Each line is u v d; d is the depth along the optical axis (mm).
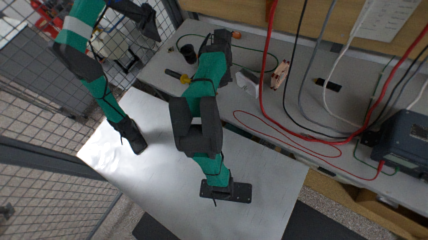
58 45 534
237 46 928
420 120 514
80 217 1595
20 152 795
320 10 672
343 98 703
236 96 812
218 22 1102
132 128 838
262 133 711
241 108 781
